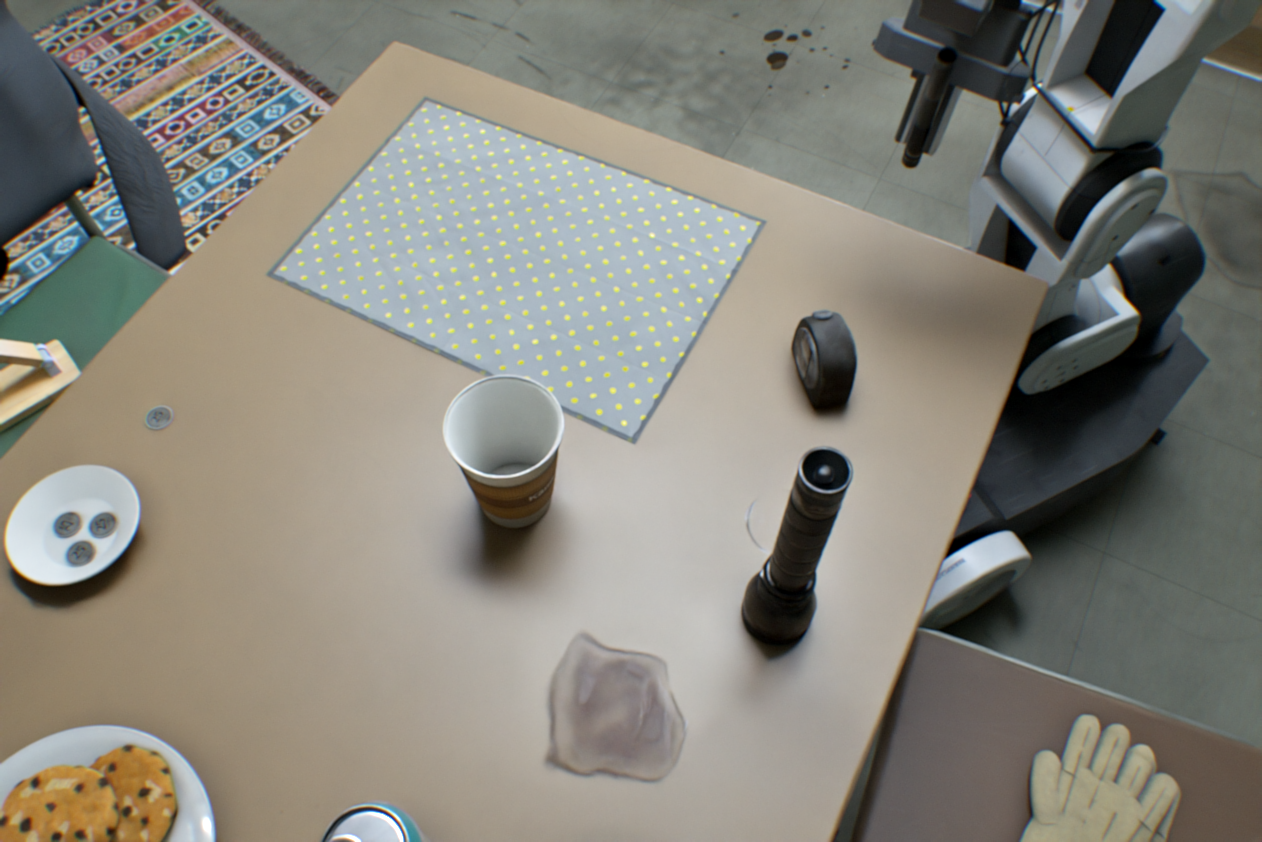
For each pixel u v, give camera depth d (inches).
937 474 34.85
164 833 28.34
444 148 42.69
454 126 43.35
